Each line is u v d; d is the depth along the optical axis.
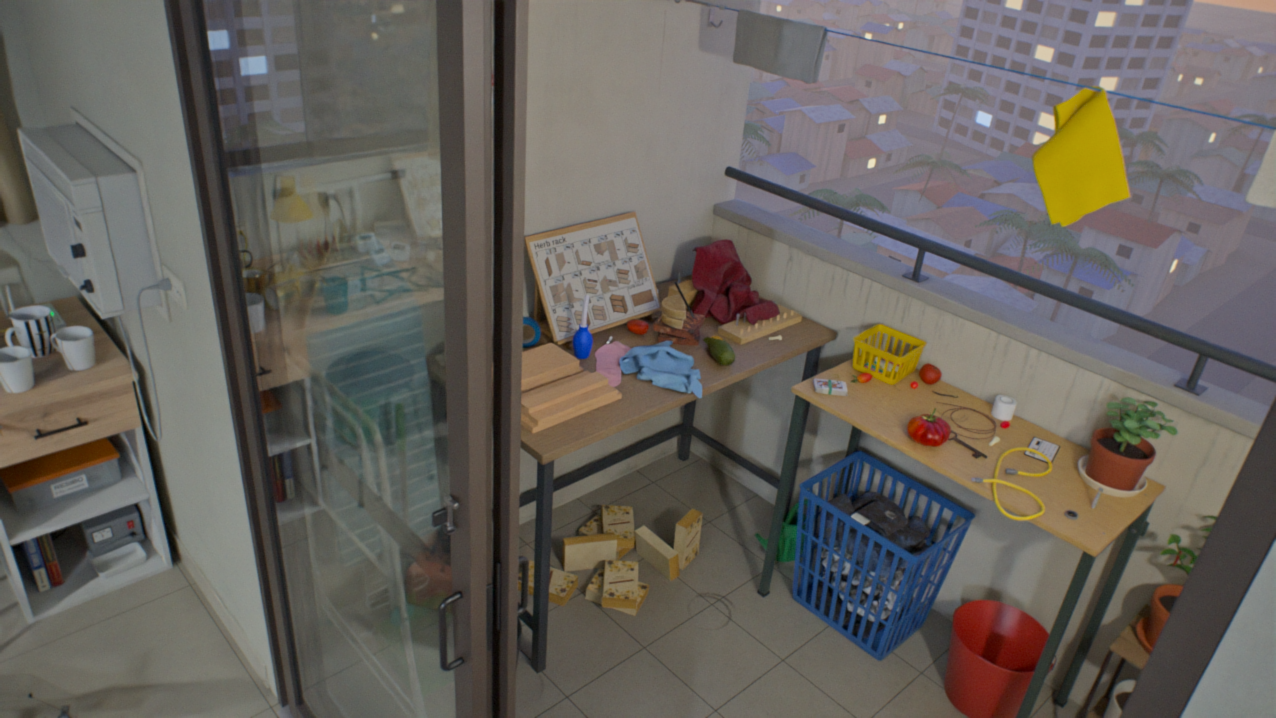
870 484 2.976
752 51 2.499
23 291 2.796
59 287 2.860
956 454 2.375
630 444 3.475
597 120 2.703
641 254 2.926
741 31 2.509
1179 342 2.242
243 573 2.383
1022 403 2.570
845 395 2.594
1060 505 2.212
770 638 2.839
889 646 2.844
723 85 3.013
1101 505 2.226
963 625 2.713
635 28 2.659
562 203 2.743
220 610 2.693
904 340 2.764
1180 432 2.274
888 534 2.712
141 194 2.062
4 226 2.691
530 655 2.701
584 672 2.661
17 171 2.607
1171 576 2.392
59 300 2.852
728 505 3.417
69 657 2.560
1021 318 2.560
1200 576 0.548
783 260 3.074
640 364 2.613
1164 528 2.371
